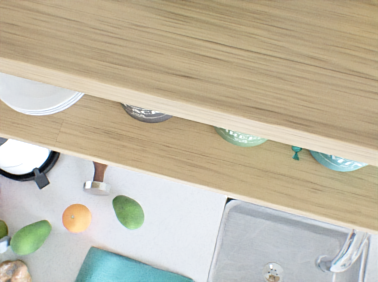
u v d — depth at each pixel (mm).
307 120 200
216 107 203
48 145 487
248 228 1008
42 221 846
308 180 474
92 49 211
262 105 203
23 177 880
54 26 215
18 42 212
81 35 213
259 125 206
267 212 879
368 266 848
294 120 200
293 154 482
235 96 204
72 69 208
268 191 471
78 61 209
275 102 203
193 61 209
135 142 487
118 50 211
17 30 214
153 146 485
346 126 200
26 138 489
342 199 468
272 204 468
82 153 484
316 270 982
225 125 221
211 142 486
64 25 215
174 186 893
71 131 491
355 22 214
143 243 863
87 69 208
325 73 207
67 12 217
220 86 205
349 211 464
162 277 828
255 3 217
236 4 217
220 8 217
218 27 214
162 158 482
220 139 487
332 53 210
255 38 212
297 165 478
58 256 857
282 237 1002
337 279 956
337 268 563
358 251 529
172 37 213
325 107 202
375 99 203
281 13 216
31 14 217
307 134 200
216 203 883
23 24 215
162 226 872
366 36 212
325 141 203
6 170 852
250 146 479
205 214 877
